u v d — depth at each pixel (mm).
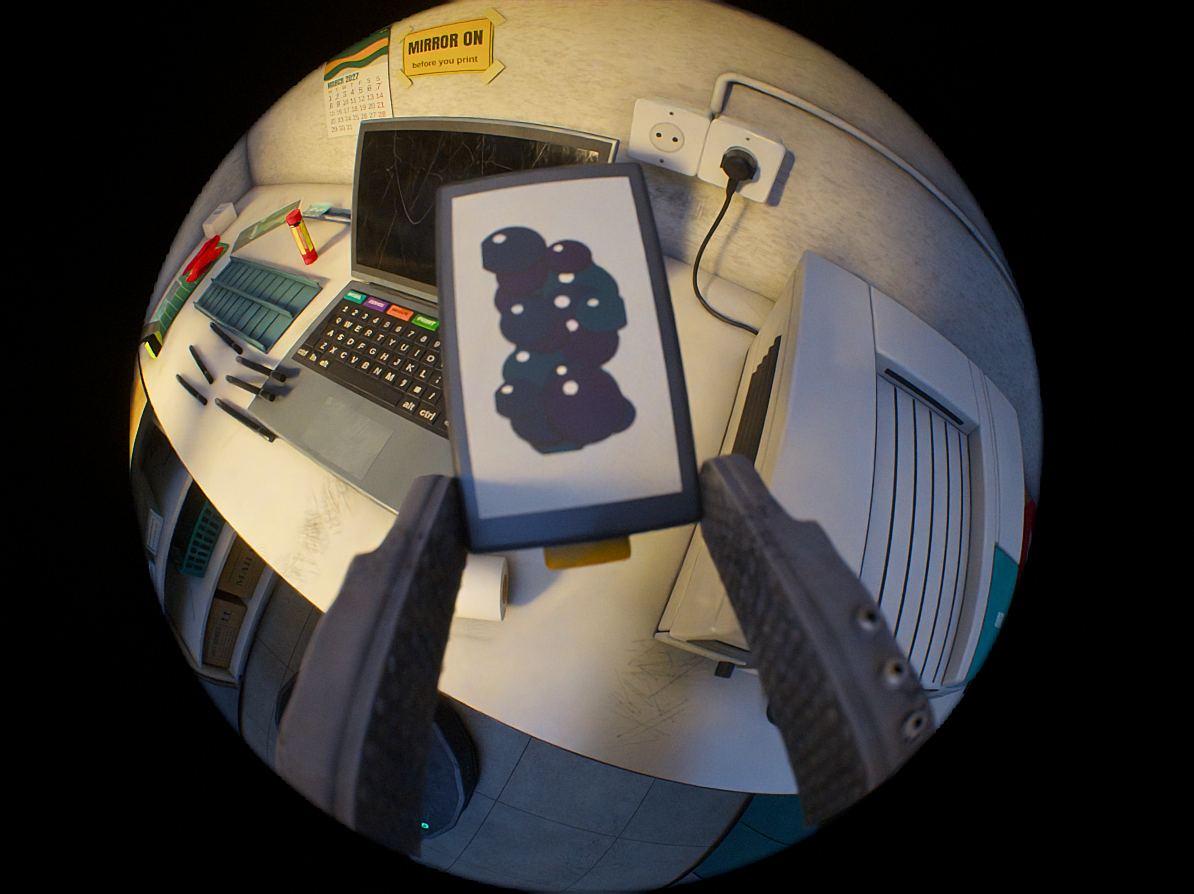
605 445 102
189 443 375
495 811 849
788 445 234
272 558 335
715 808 874
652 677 324
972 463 266
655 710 310
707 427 440
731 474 95
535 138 313
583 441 102
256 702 859
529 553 368
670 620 304
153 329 388
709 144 358
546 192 103
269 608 1050
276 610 1053
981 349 383
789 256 474
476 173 350
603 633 340
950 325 399
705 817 857
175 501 584
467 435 102
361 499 375
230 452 379
